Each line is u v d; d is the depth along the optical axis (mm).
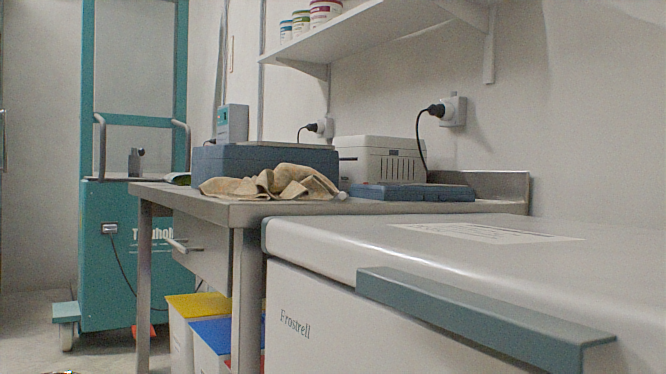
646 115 927
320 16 1658
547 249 533
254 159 1158
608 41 991
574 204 1051
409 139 1347
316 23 1665
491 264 429
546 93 1112
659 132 907
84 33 2720
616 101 976
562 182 1075
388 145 1306
